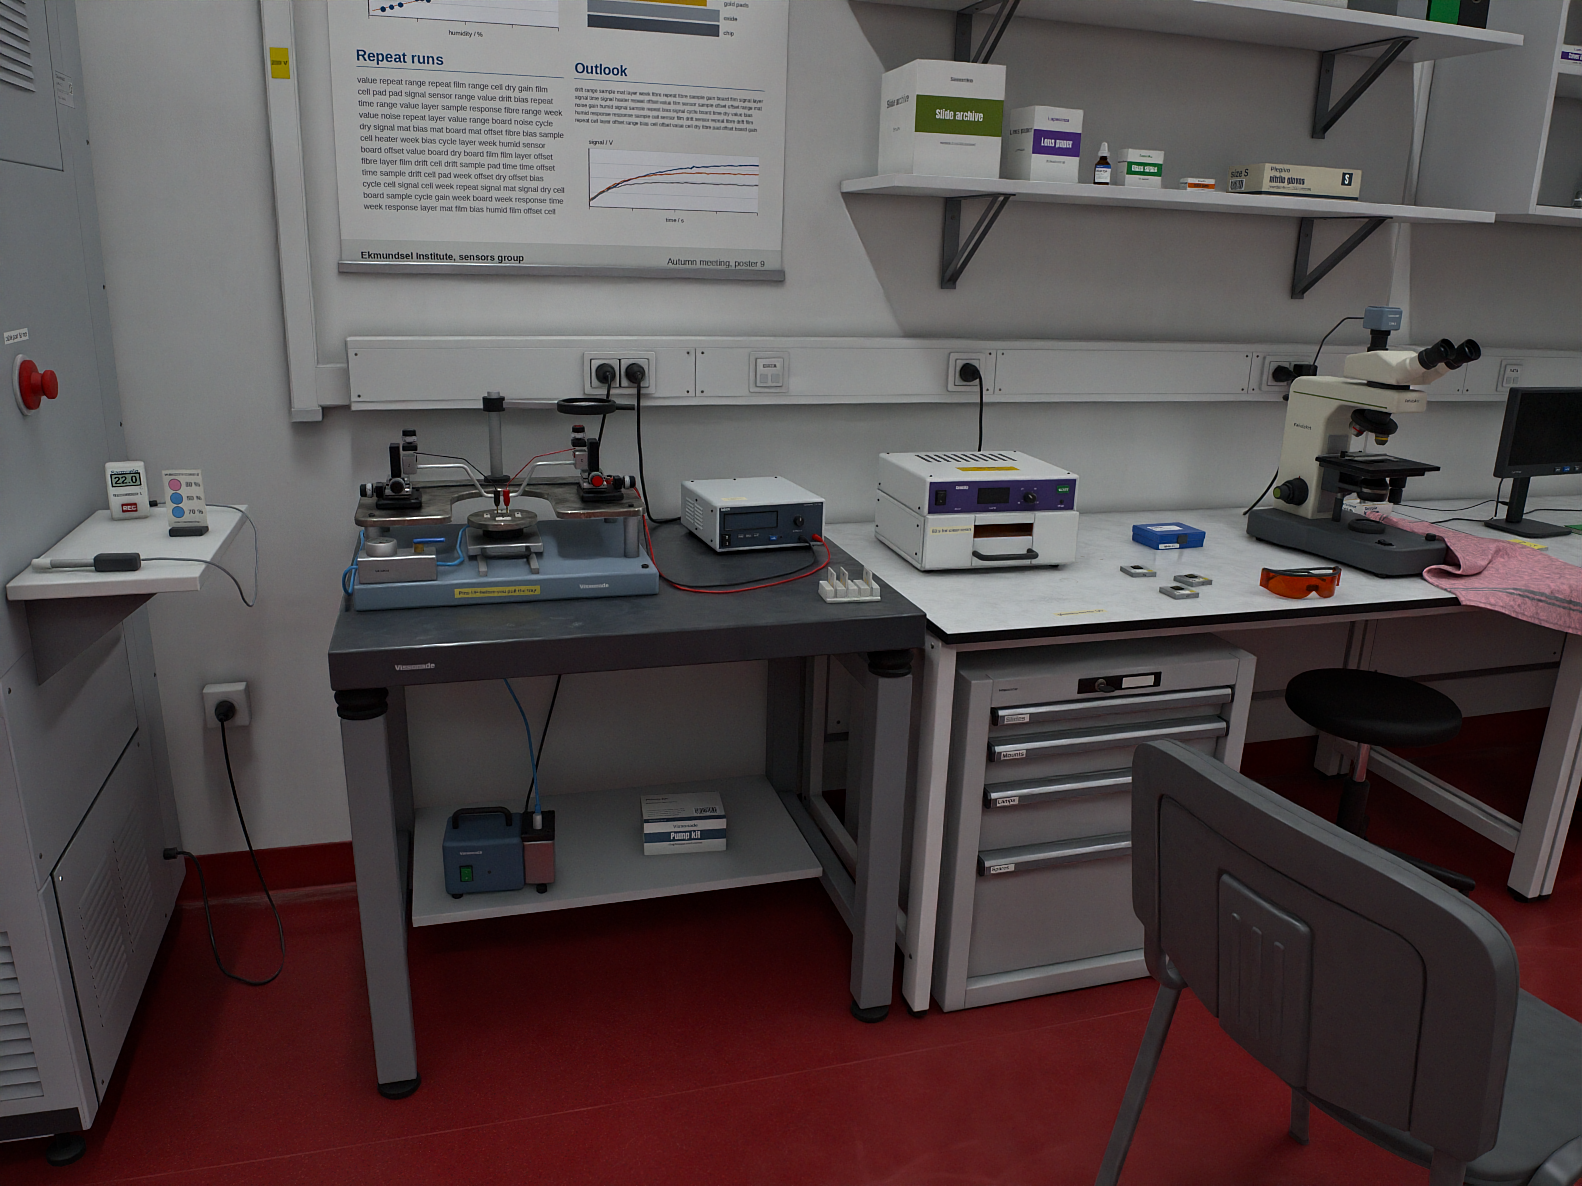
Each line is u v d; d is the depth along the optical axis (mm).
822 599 1867
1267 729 3042
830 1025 2044
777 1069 1929
